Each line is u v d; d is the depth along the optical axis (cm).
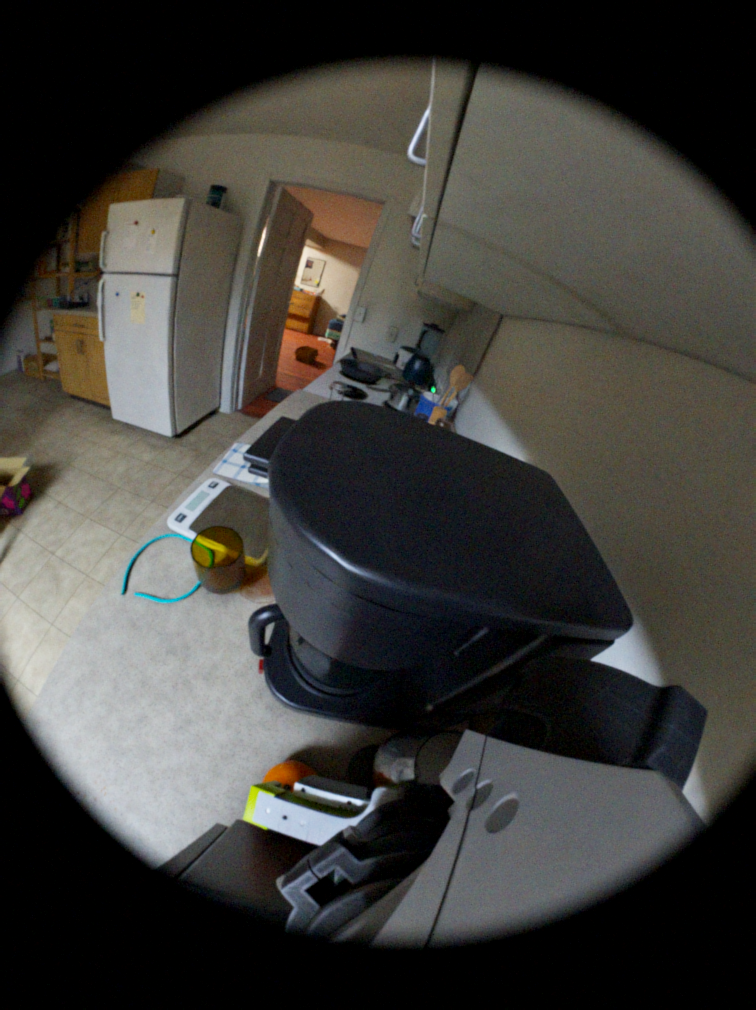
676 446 22.2
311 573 12.8
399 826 6.2
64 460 118.5
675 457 22.1
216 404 221.2
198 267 122.1
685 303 12.7
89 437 142.7
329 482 14.0
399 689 33.1
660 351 25.0
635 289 16.4
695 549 18.1
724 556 15.1
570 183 8.7
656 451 24.7
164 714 21.7
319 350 515.7
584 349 40.9
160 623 29.4
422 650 15.7
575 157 6.5
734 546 14.4
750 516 13.4
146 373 139.7
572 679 5.8
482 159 9.8
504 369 74.8
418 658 16.7
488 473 21.8
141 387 145.3
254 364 242.4
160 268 100.6
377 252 159.5
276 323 249.7
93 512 109.8
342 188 127.9
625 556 26.0
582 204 10.0
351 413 21.2
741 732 8.3
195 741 21.4
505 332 80.9
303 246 219.5
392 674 34.5
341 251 518.6
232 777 20.3
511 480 22.5
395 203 136.8
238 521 46.3
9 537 67.8
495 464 23.8
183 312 131.1
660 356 25.0
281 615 22.4
